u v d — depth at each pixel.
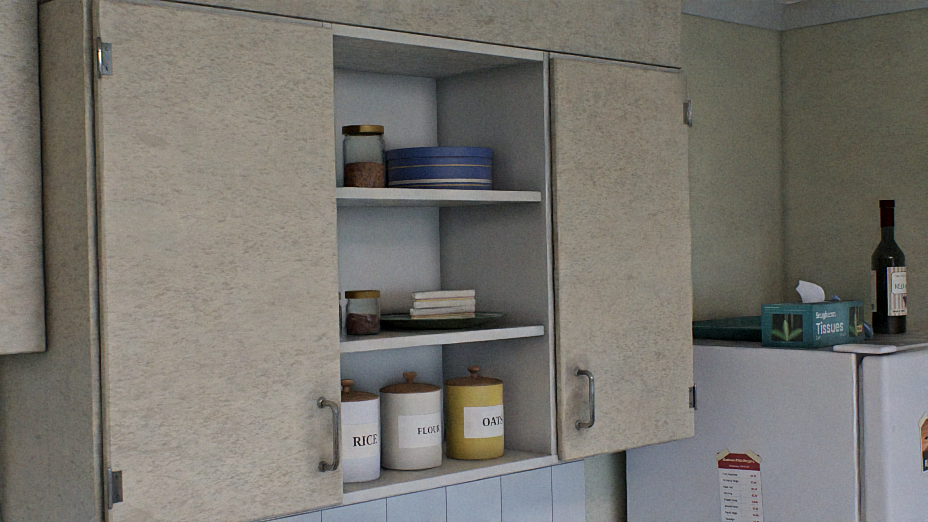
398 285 2.440
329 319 1.945
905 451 2.418
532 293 2.336
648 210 2.475
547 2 2.316
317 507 1.929
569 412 2.315
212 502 1.802
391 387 2.203
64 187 1.742
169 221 1.758
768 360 2.552
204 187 1.797
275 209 1.879
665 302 2.509
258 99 1.860
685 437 2.553
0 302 1.741
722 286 3.172
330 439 1.945
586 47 2.388
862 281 3.199
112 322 1.699
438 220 2.512
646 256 2.470
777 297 3.338
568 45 2.354
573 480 2.777
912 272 3.103
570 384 2.318
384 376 2.415
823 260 3.277
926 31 3.064
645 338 2.466
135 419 1.721
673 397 2.524
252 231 1.851
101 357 1.701
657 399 2.490
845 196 3.228
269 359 1.870
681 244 2.546
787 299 3.356
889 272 2.865
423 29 2.110
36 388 1.817
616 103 2.412
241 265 1.838
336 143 2.341
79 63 1.704
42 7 1.778
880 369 2.378
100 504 1.706
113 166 1.701
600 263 2.377
